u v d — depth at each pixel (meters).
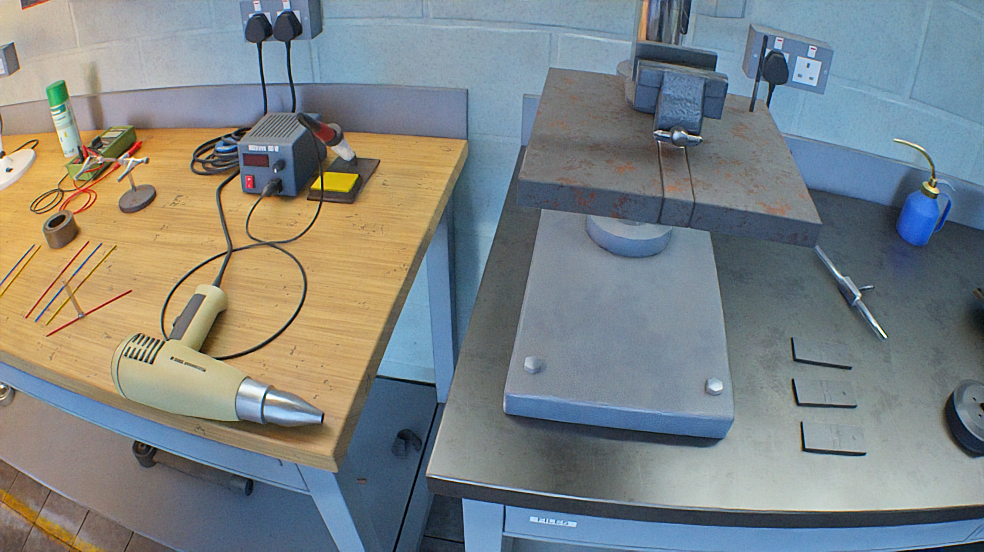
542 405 0.623
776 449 0.604
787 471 0.581
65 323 0.725
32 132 1.258
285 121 0.970
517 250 0.861
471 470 0.593
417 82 1.060
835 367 0.692
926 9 0.743
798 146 0.976
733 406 0.605
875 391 0.658
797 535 0.634
